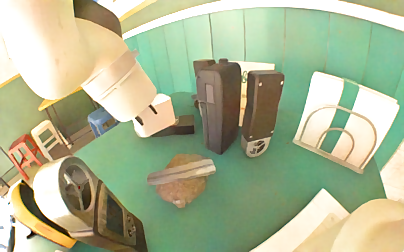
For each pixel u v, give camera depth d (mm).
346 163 149
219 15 467
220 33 509
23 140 932
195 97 345
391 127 203
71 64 82
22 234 84
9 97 858
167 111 256
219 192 170
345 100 131
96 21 100
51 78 73
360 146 126
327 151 178
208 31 534
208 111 194
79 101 1742
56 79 77
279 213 130
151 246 117
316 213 101
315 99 169
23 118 1079
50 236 74
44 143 1278
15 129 989
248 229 124
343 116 141
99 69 121
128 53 145
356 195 105
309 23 296
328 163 166
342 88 130
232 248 109
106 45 117
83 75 102
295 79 421
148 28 716
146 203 165
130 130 322
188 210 154
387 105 78
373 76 216
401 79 135
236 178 184
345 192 117
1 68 674
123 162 234
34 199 86
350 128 136
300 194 142
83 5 85
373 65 203
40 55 57
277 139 236
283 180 166
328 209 98
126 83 154
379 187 91
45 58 61
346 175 136
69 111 1646
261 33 415
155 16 661
